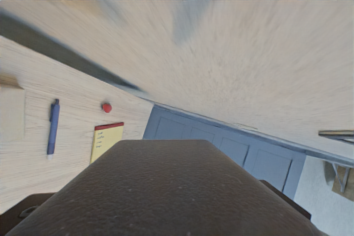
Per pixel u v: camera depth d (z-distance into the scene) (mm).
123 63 278
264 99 222
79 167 349
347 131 244
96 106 344
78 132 319
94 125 355
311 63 108
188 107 674
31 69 216
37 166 262
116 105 406
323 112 197
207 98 347
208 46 130
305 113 225
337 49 88
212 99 340
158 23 120
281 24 84
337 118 202
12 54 193
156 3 99
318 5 68
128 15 122
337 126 238
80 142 332
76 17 156
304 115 237
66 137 297
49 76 239
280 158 1436
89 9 132
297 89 156
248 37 103
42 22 202
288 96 182
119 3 111
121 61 269
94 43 219
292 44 96
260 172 1476
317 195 1409
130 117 485
